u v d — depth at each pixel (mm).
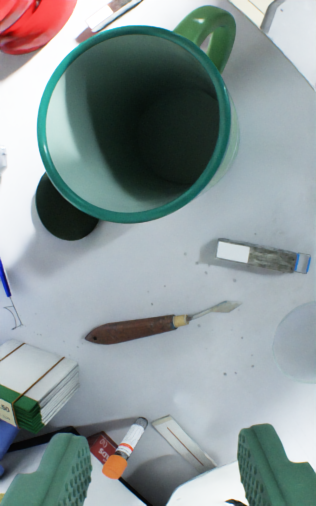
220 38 166
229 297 256
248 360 264
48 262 304
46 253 303
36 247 305
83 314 306
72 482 78
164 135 236
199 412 293
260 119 214
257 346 258
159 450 324
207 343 272
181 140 233
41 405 266
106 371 315
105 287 290
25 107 272
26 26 223
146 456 333
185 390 291
